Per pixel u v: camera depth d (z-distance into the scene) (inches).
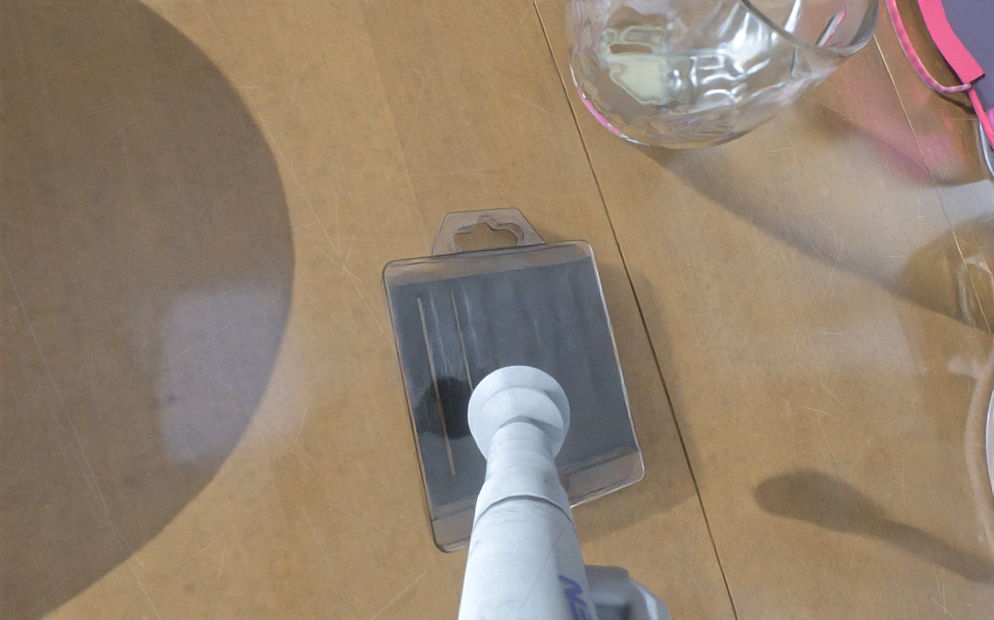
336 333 6.87
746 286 10.15
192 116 6.70
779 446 9.63
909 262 12.79
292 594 6.03
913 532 10.73
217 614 5.69
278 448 6.31
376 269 7.26
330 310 6.90
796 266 10.91
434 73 8.31
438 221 7.79
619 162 9.48
